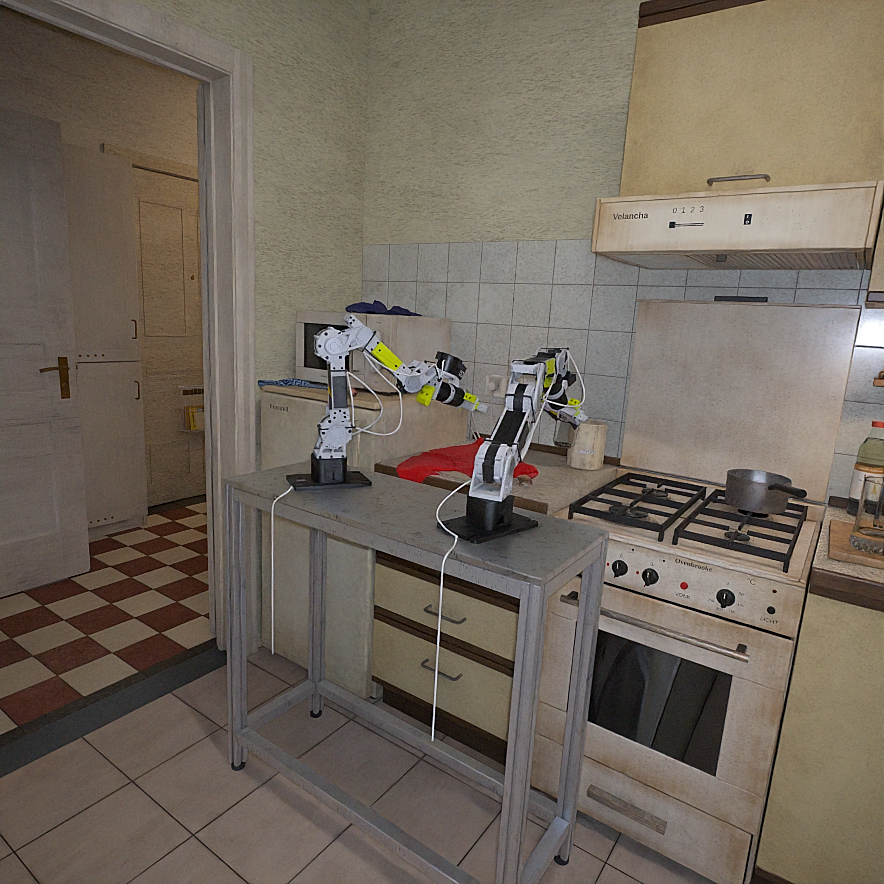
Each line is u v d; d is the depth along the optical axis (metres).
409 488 1.646
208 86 2.021
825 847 1.330
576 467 1.992
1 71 3.039
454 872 1.368
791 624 1.304
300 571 2.195
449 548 1.235
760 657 1.343
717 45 1.466
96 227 3.218
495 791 1.650
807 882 1.361
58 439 2.842
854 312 1.599
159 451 4.069
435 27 2.255
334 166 2.396
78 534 2.987
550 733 1.686
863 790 1.273
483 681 1.811
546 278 2.137
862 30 1.307
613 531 1.533
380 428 1.923
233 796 1.719
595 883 1.518
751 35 1.424
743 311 1.749
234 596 1.690
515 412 1.468
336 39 2.303
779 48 1.396
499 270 2.239
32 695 2.104
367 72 2.459
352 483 1.627
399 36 2.350
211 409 2.276
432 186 2.356
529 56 2.064
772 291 1.746
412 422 2.057
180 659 2.364
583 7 1.941
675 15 1.508
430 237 2.393
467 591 1.799
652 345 1.908
